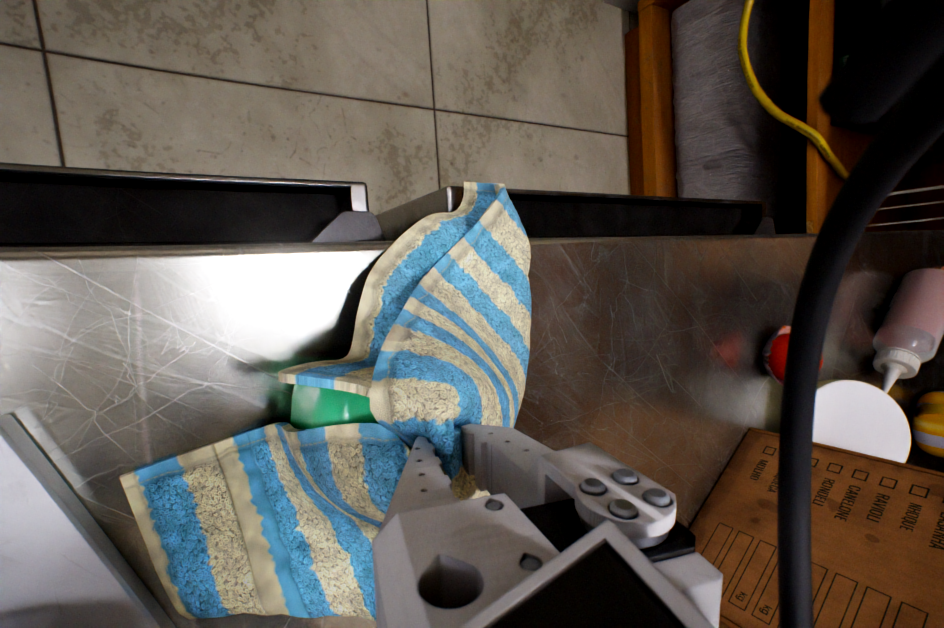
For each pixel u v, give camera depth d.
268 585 0.227
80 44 0.751
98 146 0.765
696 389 0.447
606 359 0.383
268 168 0.895
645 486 0.112
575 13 1.270
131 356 0.221
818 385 0.524
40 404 0.206
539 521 0.111
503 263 0.314
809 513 0.078
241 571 0.227
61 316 0.208
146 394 0.225
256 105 0.880
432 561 0.093
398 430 0.173
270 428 0.241
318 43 0.933
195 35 0.828
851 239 0.060
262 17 0.880
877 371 0.655
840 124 0.996
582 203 0.474
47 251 0.206
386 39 1.004
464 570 0.093
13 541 0.190
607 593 0.066
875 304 0.644
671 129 1.322
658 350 0.416
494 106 1.150
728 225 0.605
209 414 0.239
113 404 0.219
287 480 0.242
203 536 0.229
